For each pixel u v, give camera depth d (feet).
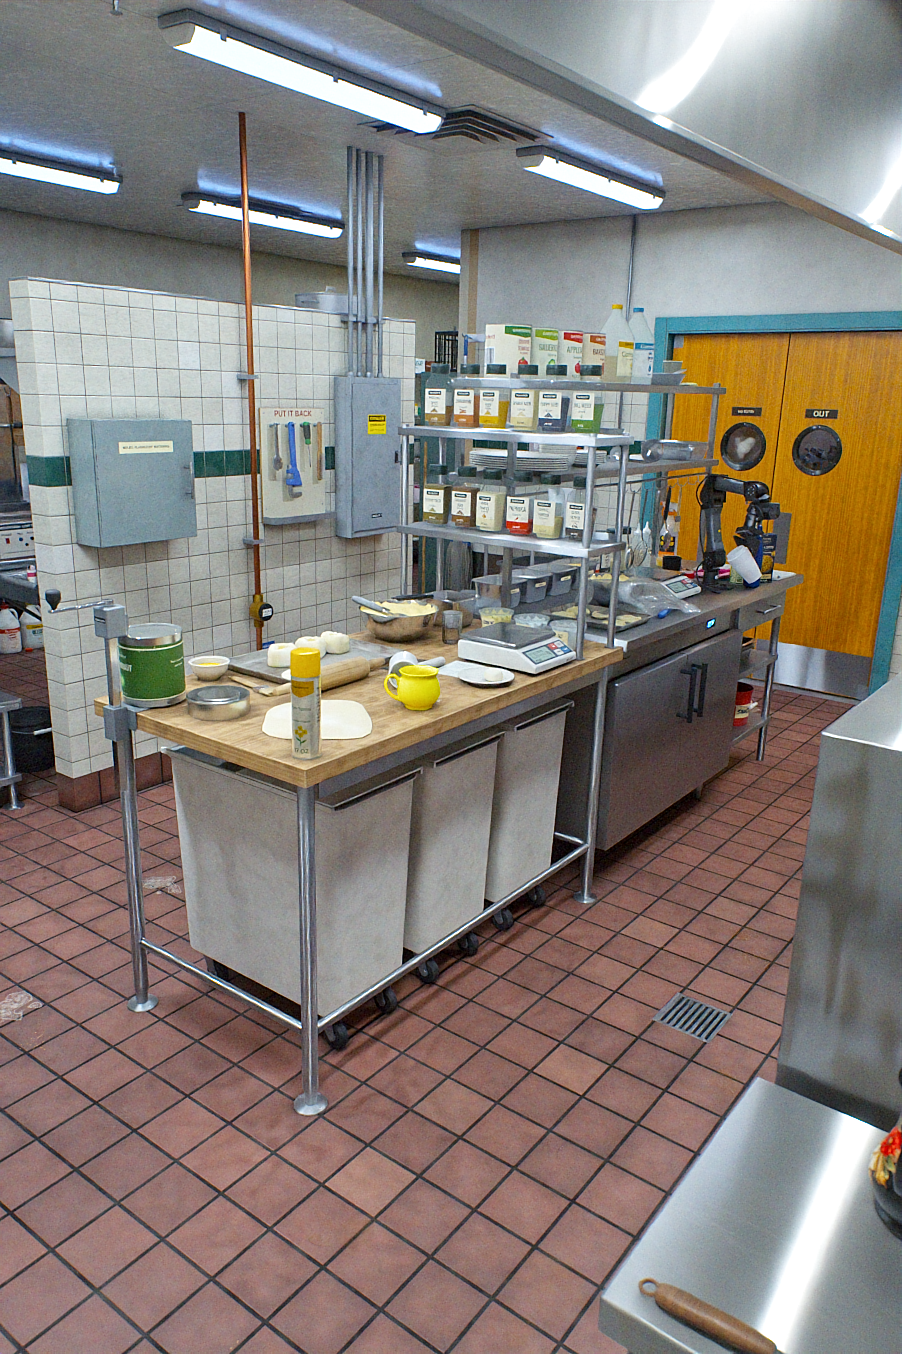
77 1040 8.717
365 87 11.438
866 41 6.082
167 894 11.220
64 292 11.773
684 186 16.844
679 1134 7.802
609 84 3.978
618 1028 9.071
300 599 15.827
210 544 14.187
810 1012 3.762
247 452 14.406
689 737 12.768
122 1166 7.344
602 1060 8.632
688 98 4.500
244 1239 6.748
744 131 5.010
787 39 5.199
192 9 9.518
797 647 19.616
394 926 8.832
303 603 15.898
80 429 11.958
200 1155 7.462
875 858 3.488
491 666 9.687
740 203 18.211
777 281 18.251
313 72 10.813
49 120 13.777
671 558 13.956
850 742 3.455
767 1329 2.836
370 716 8.115
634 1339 2.875
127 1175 7.262
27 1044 8.652
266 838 8.374
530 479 10.283
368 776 7.695
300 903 7.461
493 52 3.271
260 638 14.998
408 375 16.862
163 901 11.067
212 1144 7.571
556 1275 6.539
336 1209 7.007
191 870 9.165
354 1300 6.324
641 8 4.057
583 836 11.527
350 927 8.312
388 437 16.222
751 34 4.867
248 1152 7.501
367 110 11.800
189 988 9.496
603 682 10.605
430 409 10.693
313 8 9.390
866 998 3.618
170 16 9.631
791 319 18.186
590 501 9.562
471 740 9.282
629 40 4.032
